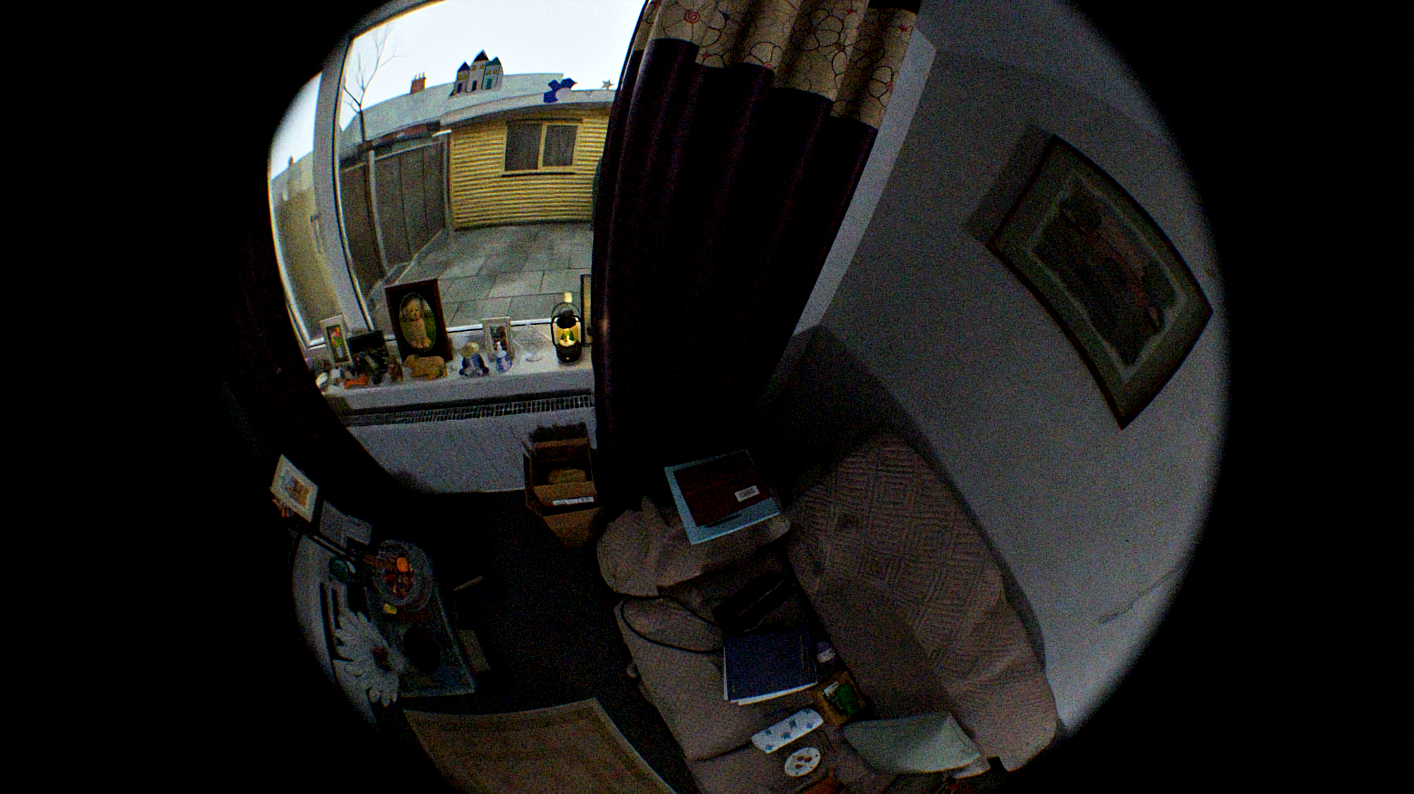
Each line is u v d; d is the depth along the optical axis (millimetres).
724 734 417
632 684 726
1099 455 304
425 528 835
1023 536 486
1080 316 364
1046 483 454
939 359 812
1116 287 242
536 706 464
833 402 1271
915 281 860
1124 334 236
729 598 791
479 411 798
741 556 915
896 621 566
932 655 435
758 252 724
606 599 1019
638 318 696
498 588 840
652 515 868
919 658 465
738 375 1189
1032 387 524
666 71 337
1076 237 326
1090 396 350
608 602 1011
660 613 734
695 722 445
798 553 940
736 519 895
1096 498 284
